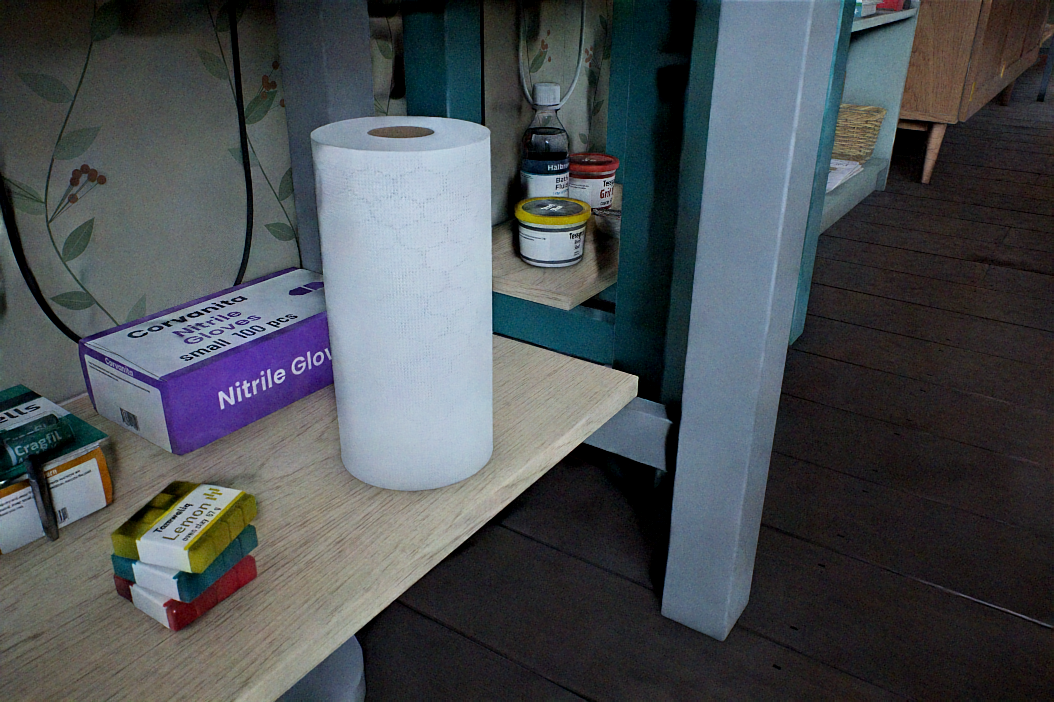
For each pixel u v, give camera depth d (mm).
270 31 864
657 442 728
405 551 524
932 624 755
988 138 2727
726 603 714
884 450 1017
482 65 1123
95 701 418
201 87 815
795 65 534
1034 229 1835
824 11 536
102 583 496
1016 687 691
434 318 533
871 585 800
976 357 1253
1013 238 1776
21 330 729
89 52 719
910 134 2772
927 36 2032
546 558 831
